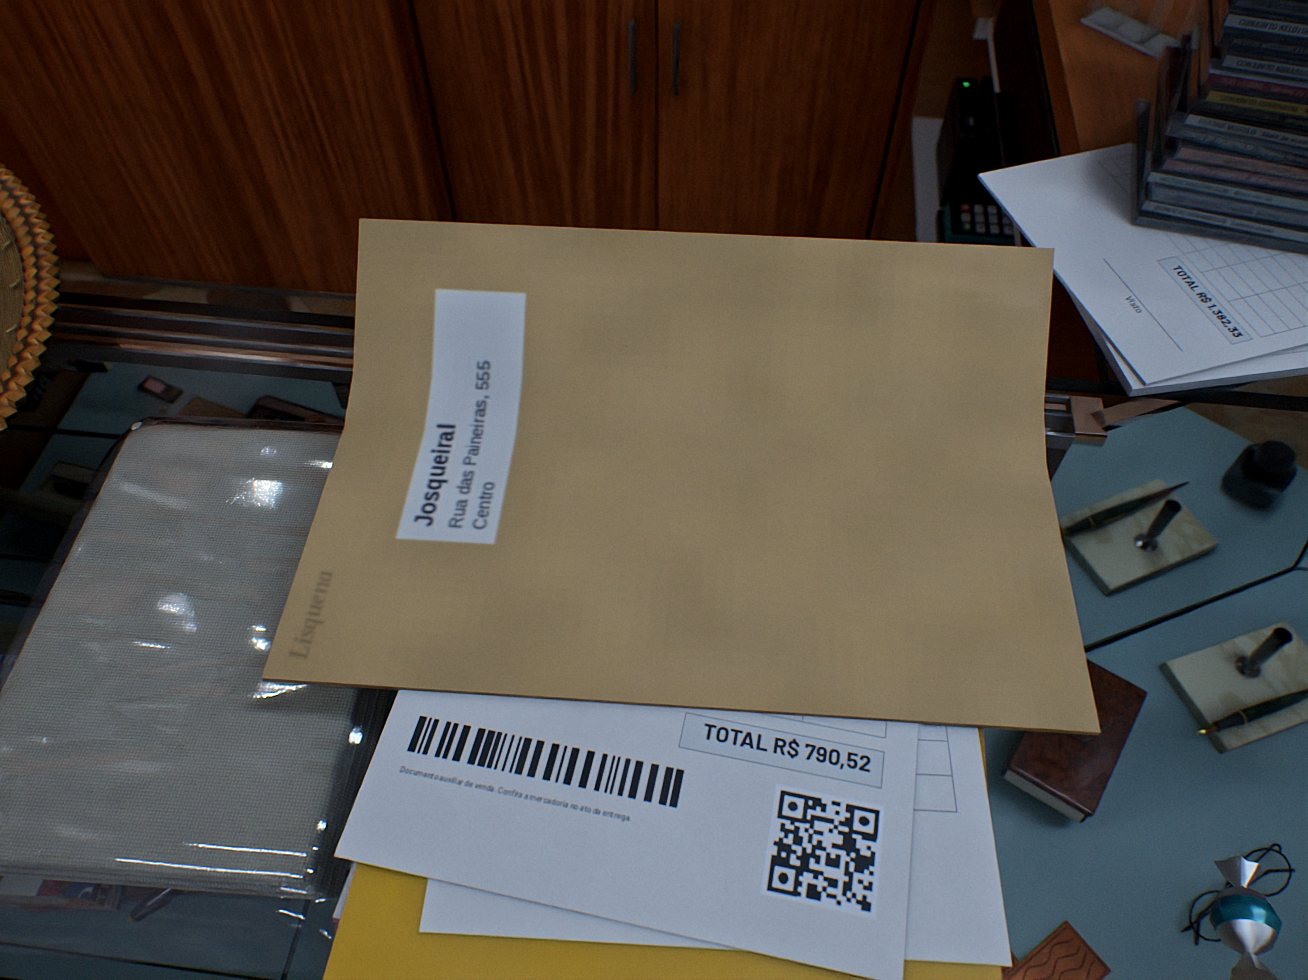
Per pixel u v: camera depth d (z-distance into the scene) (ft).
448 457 1.555
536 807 1.241
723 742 1.289
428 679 1.333
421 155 5.801
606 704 1.321
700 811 1.237
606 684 1.328
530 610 1.394
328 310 6.785
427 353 1.612
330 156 5.887
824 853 1.206
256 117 5.729
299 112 5.665
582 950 1.150
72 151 6.098
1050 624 1.377
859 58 5.163
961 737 1.295
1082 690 1.319
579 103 5.579
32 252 1.892
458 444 1.570
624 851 1.209
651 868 1.197
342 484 1.525
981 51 4.952
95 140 6.008
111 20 5.340
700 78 5.365
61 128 5.967
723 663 1.345
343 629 1.378
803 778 1.261
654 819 1.231
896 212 5.790
